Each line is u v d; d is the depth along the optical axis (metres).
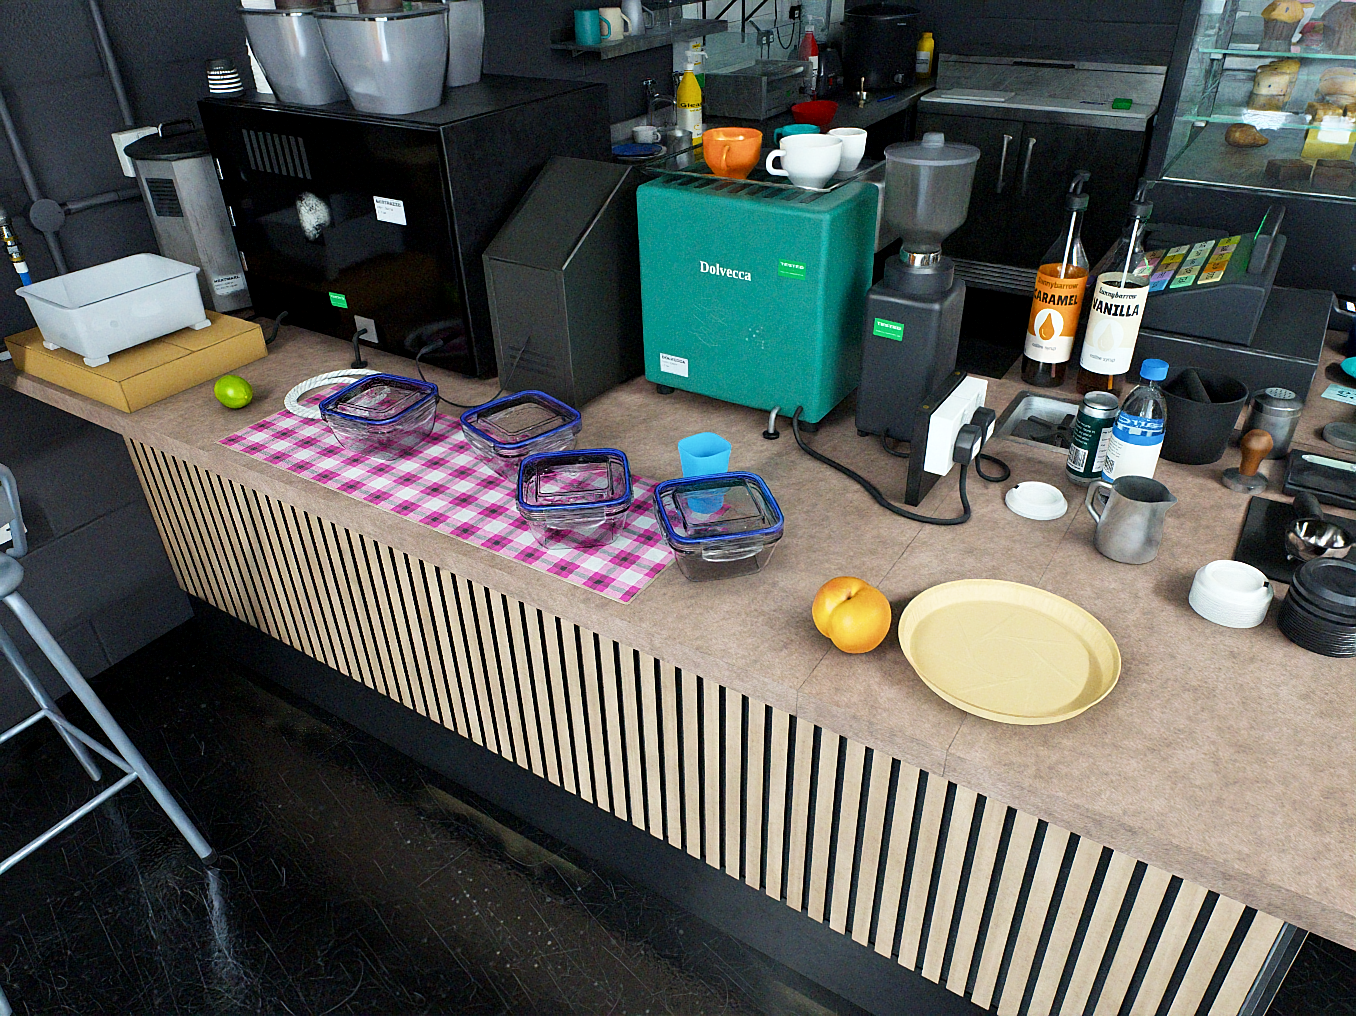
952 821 1.336
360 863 1.964
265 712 2.337
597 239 1.559
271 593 2.175
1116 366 1.600
